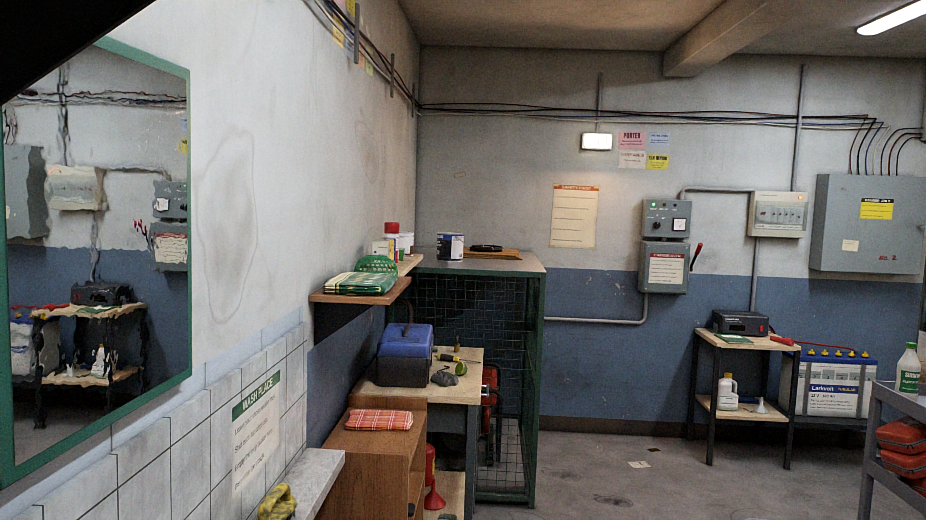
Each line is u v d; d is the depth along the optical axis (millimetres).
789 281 4320
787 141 4228
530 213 4360
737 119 4230
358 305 1946
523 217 4365
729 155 4256
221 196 1251
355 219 2489
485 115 4309
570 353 4444
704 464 4028
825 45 3894
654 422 4464
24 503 746
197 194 1149
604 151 4294
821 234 4149
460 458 3738
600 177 4313
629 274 4369
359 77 2454
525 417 4181
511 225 4375
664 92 4236
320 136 1941
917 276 4275
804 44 3888
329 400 2192
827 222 4109
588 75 4249
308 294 1883
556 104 4278
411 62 3902
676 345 4402
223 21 1227
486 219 4379
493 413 4515
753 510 3448
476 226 4387
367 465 1906
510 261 3676
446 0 3265
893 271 4119
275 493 1411
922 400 2655
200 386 1194
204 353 1205
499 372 4161
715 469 3958
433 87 4307
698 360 4405
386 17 2981
